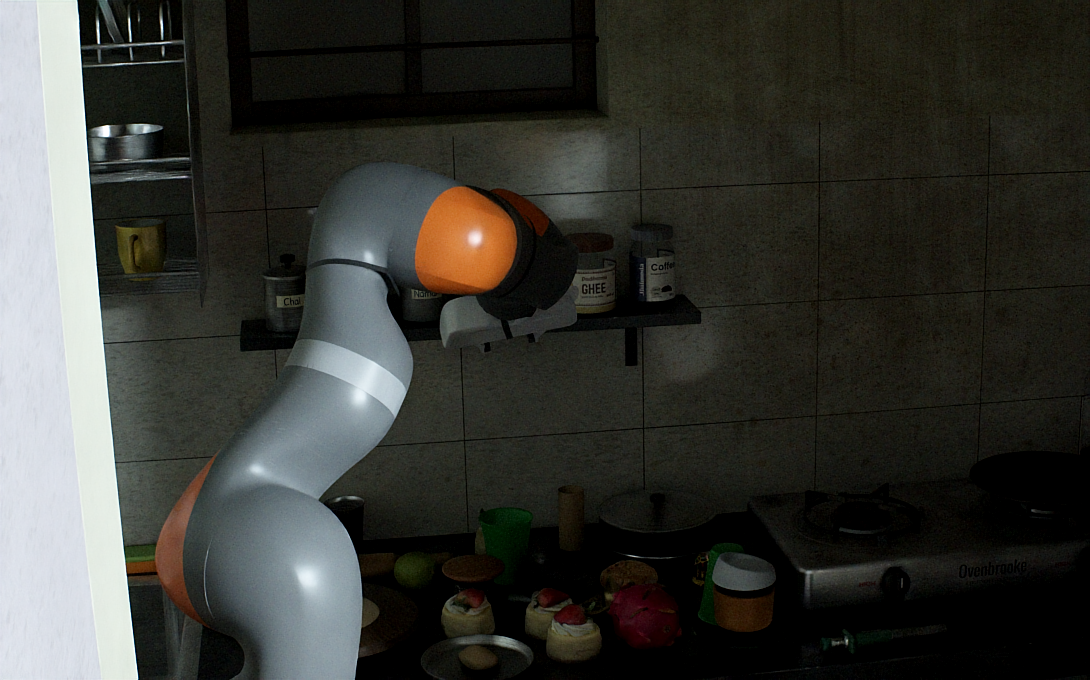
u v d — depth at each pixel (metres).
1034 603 2.534
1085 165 2.896
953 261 2.904
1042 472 2.709
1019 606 2.526
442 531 2.891
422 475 2.862
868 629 2.471
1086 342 2.978
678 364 2.878
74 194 0.741
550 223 2.342
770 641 2.445
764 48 2.767
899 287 2.901
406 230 1.919
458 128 2.729
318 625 1.774
